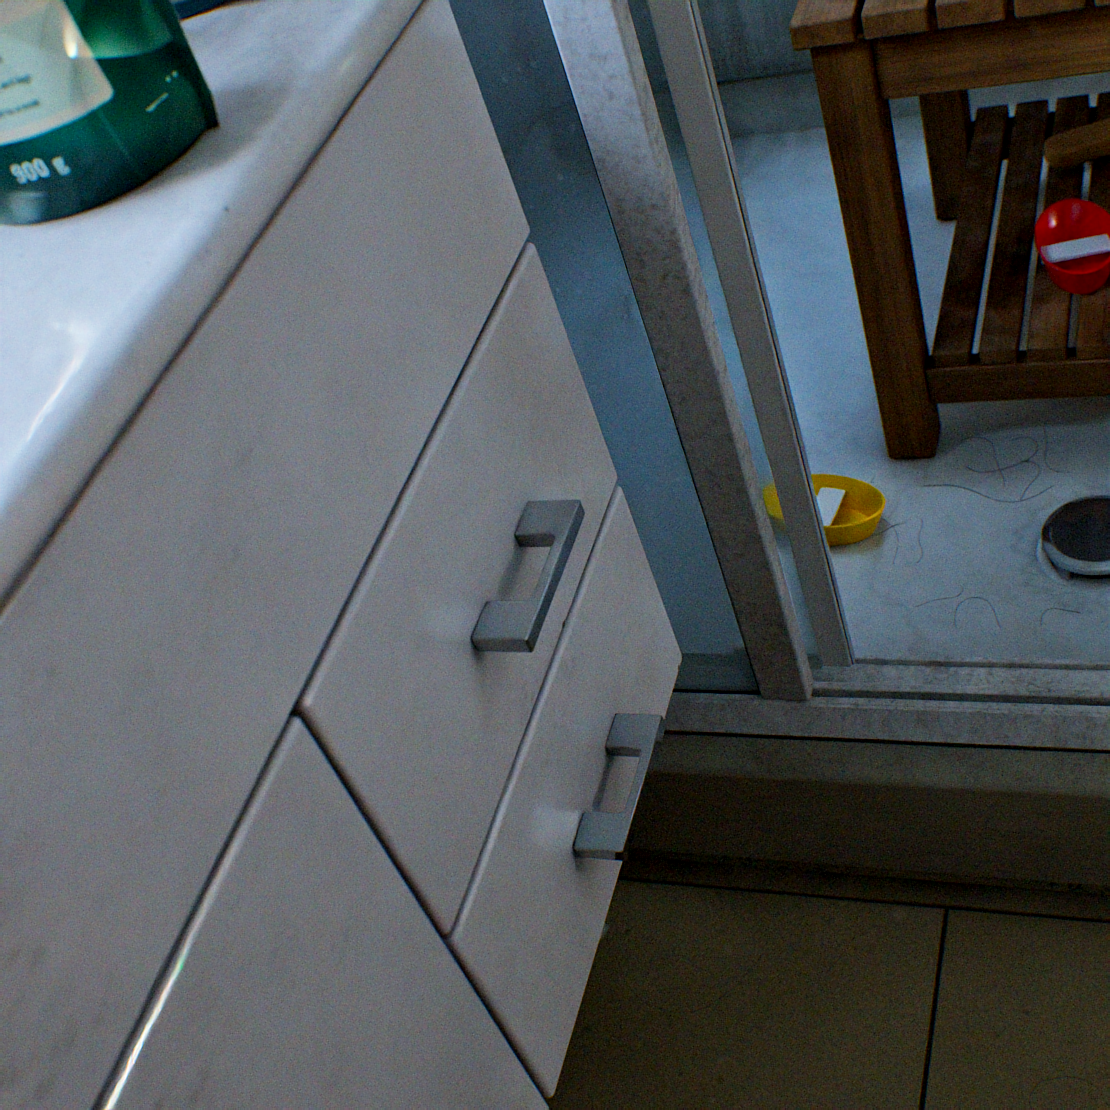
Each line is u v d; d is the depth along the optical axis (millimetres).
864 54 1121
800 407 1504
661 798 1175
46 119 482
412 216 625
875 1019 1078
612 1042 1127
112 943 453
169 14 500
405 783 618
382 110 603
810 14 1111
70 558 437
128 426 463
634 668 864
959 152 1588
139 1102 464
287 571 540
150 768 470
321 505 560
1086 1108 990
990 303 1342
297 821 545
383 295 603
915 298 1292
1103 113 1503
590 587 803
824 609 1086
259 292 524
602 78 789
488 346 691
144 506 467
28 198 504
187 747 487
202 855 494
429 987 636
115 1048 454
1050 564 1267
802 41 1115
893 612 1275
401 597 616
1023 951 1081
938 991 1079
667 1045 1112
